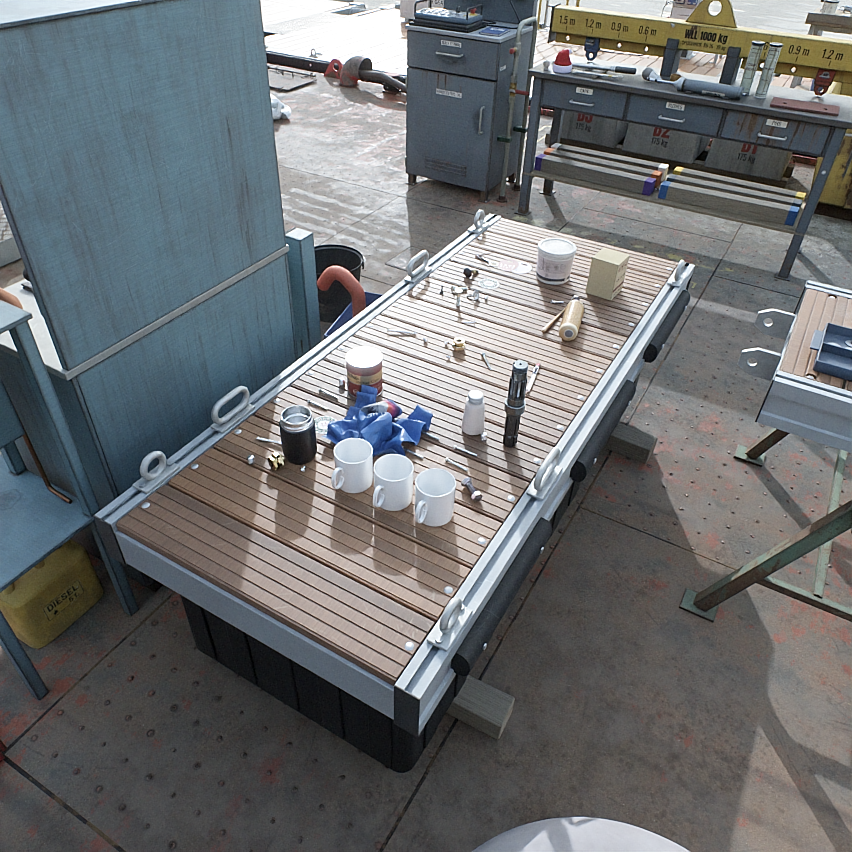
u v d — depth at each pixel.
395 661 1.234
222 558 1.399
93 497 1.714
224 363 1.945
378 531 1.465
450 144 4.279
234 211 1.776
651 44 3.707
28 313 1.384
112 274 1.520
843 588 2.138
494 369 1.931
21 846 1.537
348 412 1.738
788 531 2.314
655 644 1.969
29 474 1.842
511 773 1.685
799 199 3.687
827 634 2.010
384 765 1.692
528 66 4.235
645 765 1.707
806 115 3.240
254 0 1.600
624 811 1.624
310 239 2.265
